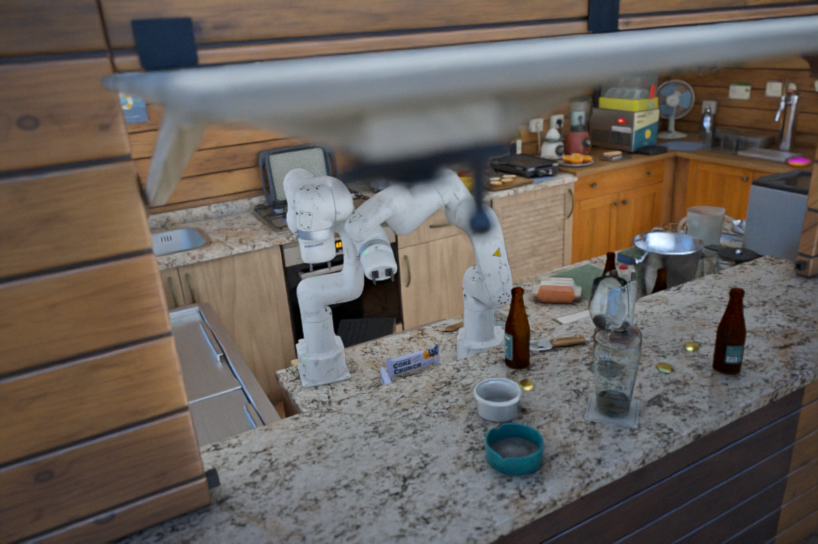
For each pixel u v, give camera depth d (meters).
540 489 0.989
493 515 0.943
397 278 3.282
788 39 0.313
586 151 4.063
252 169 3.342
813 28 0.322
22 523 0.865
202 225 3.172
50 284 0.791
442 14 0.938
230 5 0.795
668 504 1.673
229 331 2.925
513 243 3.606
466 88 0.234
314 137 0.280
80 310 0.818
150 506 0.949
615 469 1.029
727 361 1.251
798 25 0.319
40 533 0.888
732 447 1.746
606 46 0.261
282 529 0.944
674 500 1.681
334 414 1.221
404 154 0.239
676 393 1.213
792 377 1.239
